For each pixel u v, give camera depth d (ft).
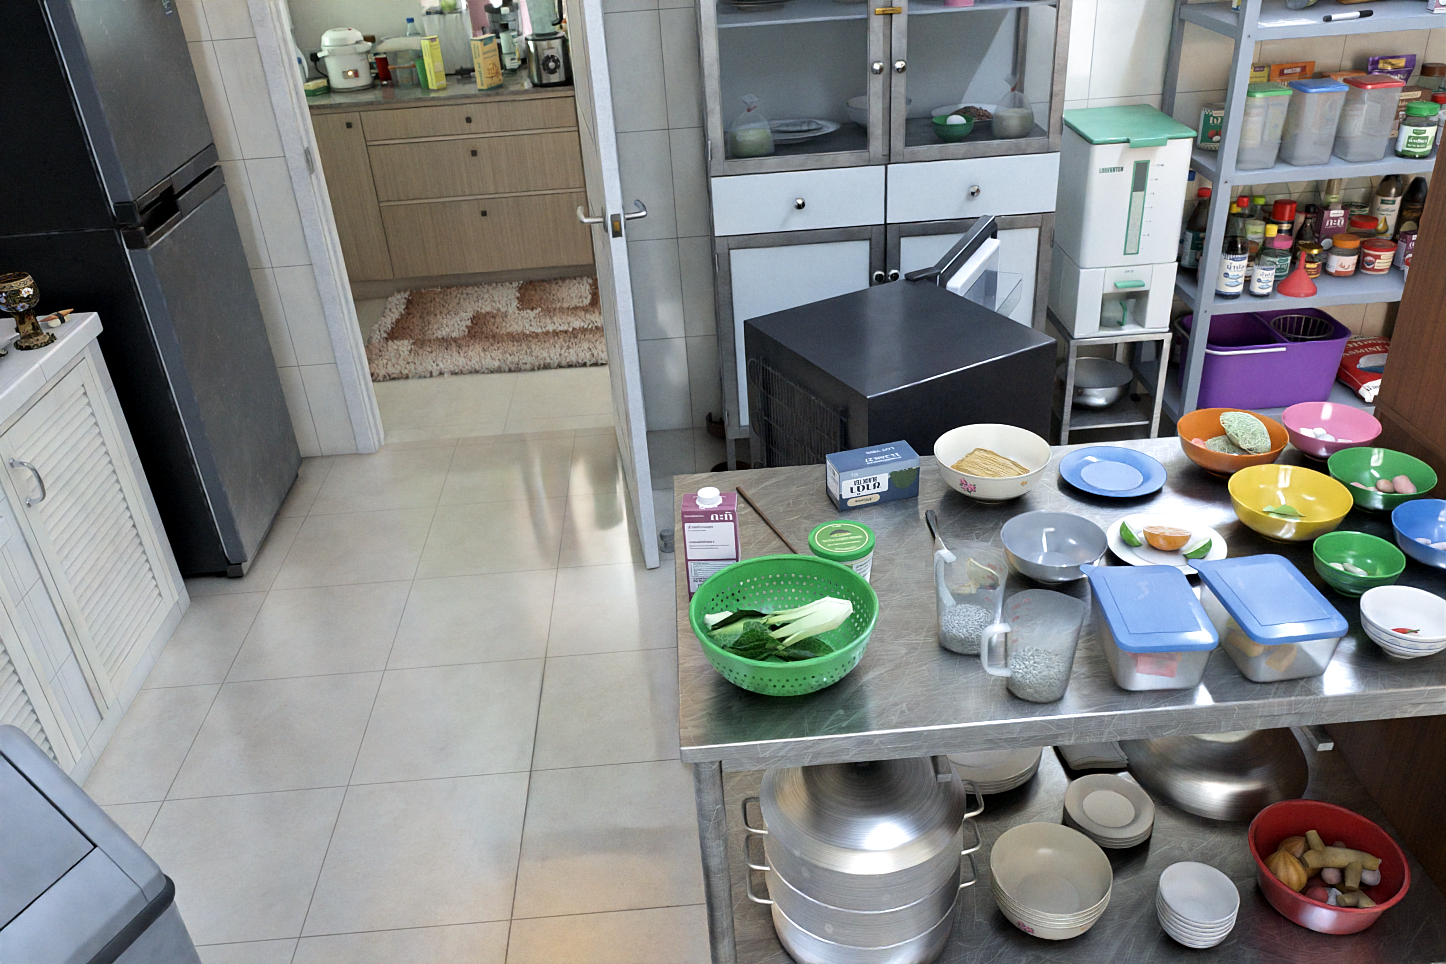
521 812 8.039
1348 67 11.353
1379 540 5.348
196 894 7.575
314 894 7.519
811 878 5.462
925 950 5.738
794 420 7.918
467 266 16.802
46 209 8.981
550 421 13.283
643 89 11.102
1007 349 7.468
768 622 4.752
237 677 9.527
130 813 8.249
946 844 5.435
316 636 9.955
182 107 10.013
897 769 5.599
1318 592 4.899
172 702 9.296
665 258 11.948
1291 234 11.459
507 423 13.302
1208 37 11.142
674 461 12.289
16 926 4.491
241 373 10.856
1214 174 10.399
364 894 7.495
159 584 9.897
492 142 15.947
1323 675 4.844
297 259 11.748
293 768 8.553
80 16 8.404
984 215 9.903
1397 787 6.743
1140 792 6.642
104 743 8.866
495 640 9.759
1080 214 10.726
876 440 7.159
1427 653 4.778
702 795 4.889
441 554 10.970
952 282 8.953
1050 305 11.852
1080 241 10.783
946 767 5.060
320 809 8.175
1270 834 6.317
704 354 12.506
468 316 15.992
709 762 4.795
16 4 8.254
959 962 5.887
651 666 9.341
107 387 9.321
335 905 7.431
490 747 8.626
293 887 7.579
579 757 8.479
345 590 10.538
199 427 9.970
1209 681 4.853
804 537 5.991
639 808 8.007
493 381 14.336
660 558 10.695
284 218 11.534
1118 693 4.821
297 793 8.326
